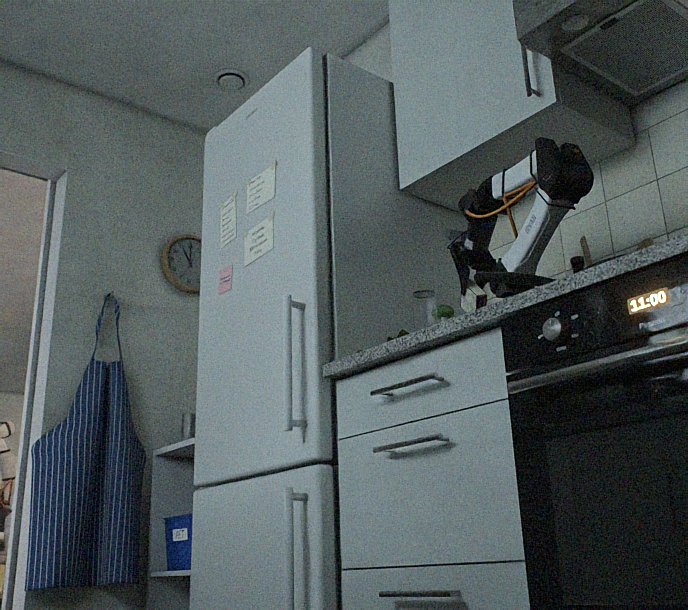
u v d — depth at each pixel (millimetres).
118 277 3219
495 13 2069
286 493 1779
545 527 1304
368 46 3105
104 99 3421
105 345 3100
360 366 1792
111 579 2712
